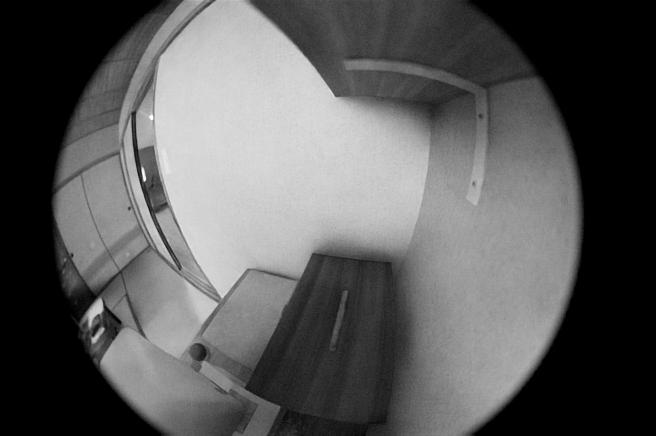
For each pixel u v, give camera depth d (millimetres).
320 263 312
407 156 230
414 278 244
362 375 116
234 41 166
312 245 388
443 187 171
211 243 561
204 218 493
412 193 258
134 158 644
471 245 101
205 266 731
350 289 248
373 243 335
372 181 273
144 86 287
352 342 162
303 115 247
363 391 95
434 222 198
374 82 122
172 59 179
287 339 170
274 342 164
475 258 91
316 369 130
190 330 711
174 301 905
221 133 307
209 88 247
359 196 294
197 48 168
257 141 296
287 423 83
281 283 440
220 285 791
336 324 166
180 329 682
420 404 53
